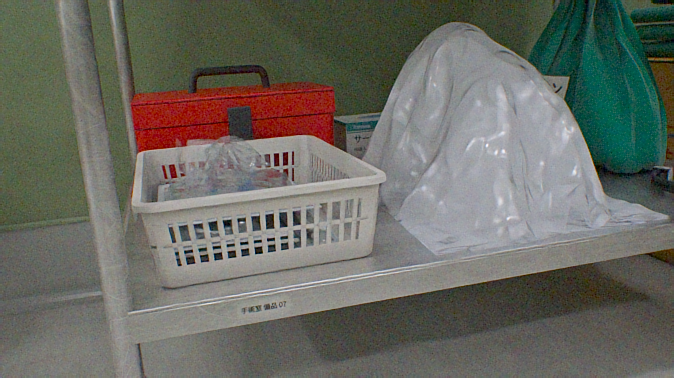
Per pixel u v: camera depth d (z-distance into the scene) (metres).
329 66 1.207
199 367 0.894
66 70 0.469
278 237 0.583
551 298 1.057
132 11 1.081
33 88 1.064
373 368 0.864
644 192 0.806
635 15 1.234
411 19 1.233
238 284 0.571
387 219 0.750
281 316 0.565
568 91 0.942
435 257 0.612
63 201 1.122
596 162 0.906
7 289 1.126
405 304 1.066
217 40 1.134
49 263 1.137
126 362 0.530
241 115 0.866
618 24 0.917
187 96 0.877
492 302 1.054
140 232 0.754
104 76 1.093
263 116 0.886
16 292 1.132
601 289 1.082
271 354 0.920
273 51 1.169
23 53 1.048
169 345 0.966
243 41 1.148
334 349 0.924
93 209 0.495
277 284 0.566
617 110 0.879
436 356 0.887
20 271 1.126
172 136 0.856
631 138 0.871
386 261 0.609
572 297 1.056
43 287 1.144
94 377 0.882
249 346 0.948
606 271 1.160
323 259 0.606
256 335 0.983
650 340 0.898
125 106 1.005
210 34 1.128
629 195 0.796
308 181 0.877
